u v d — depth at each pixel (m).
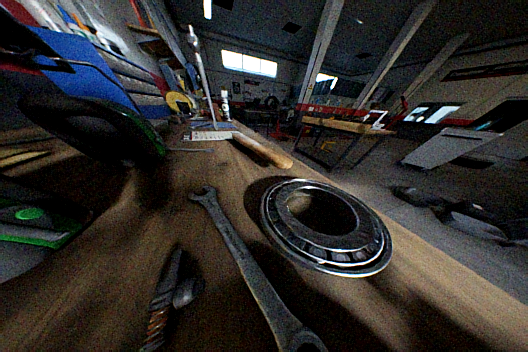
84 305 0.057
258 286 0.064
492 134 1.491
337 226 0.108
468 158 2.653
